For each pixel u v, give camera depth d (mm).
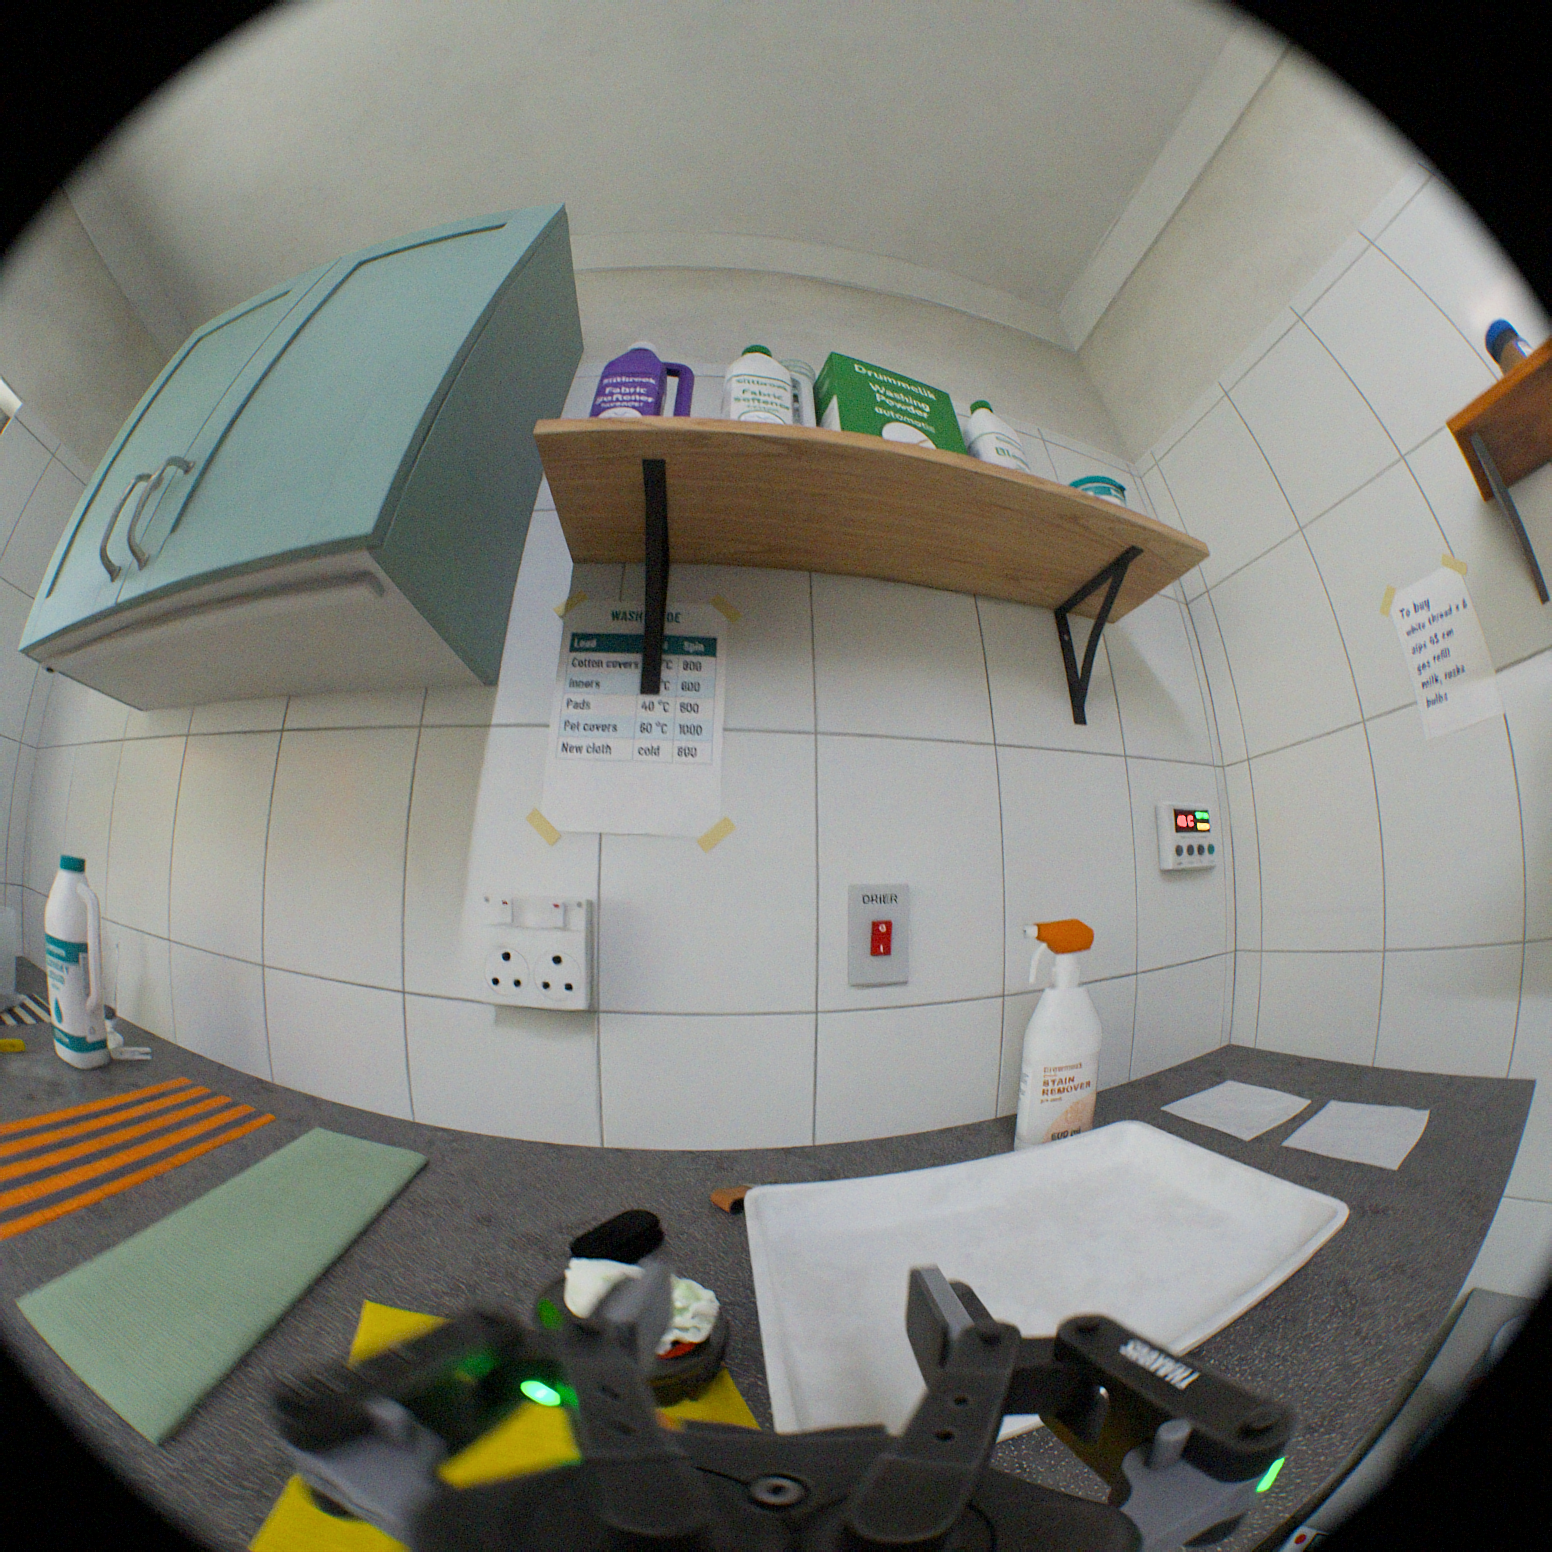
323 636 438
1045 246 683
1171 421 718
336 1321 161
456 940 561
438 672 562
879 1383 184
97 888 463
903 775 656
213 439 302
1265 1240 188
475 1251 294
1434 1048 245
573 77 306
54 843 445
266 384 329
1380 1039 346
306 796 562
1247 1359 95
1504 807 185
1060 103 277
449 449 388
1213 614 731
